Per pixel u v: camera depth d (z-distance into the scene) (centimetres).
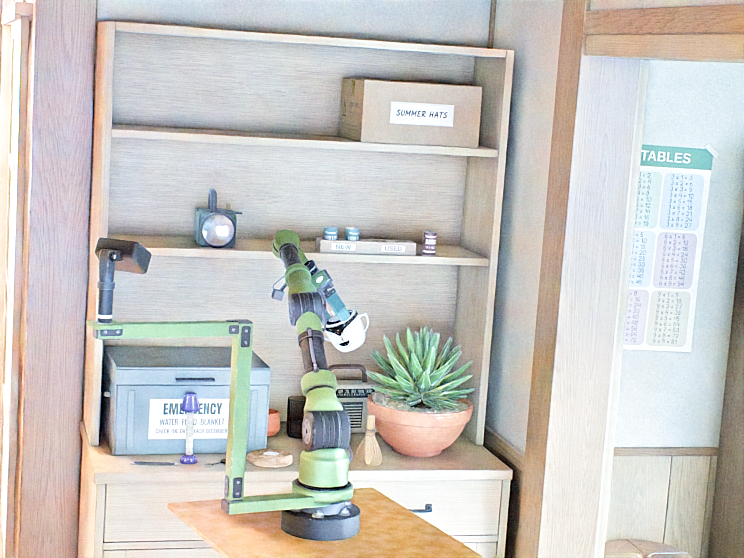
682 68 417.5
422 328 408.6
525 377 371.7
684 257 427.0
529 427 364.9
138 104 379.6
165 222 386.2
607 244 349.1
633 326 426.6
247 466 356.4
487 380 388.8
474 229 396.2
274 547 307.6
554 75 358.2
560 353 350.6
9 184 501.3
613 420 360.7
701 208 425.9
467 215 402.1
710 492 441.3
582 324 350.8
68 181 379.3
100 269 287.9
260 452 362.1
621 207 348.5
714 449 439.0
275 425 385.0
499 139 379.1
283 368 400.5
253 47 384.5
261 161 389.9
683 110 419.6
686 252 426.9
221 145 386.6
